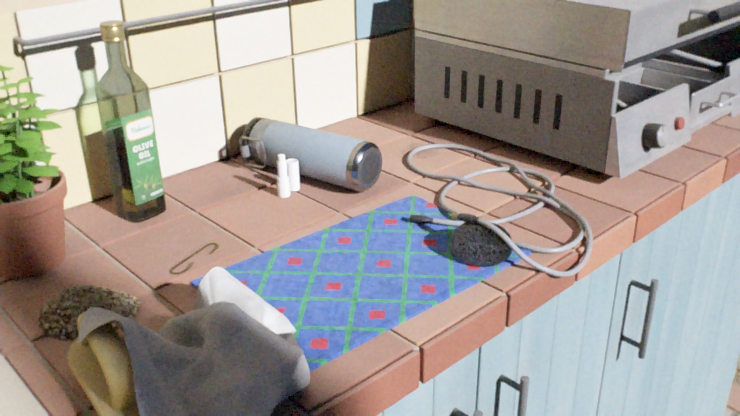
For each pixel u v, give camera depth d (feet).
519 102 4.126
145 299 2.983
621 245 3.558
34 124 2.982
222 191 3.904
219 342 2.396
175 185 3.984
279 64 4.349
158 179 3.587
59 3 3.415
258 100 4.327
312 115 4.650
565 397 3.797
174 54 3.862
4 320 2.866
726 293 5.165
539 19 3.863
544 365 3.508
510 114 4.202
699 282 4.688
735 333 5.654
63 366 2.603
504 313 2.982
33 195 3.136
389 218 3.560
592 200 3.731
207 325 2.443
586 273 3.388
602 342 3.905
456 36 4.318
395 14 4.869
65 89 3.525
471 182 3.875
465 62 4.329
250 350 2.369
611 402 4.276
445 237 3.378
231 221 3.588
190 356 2.512
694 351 5.072
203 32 3.939
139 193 3.522
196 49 3.942
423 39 4.519
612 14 3.551
